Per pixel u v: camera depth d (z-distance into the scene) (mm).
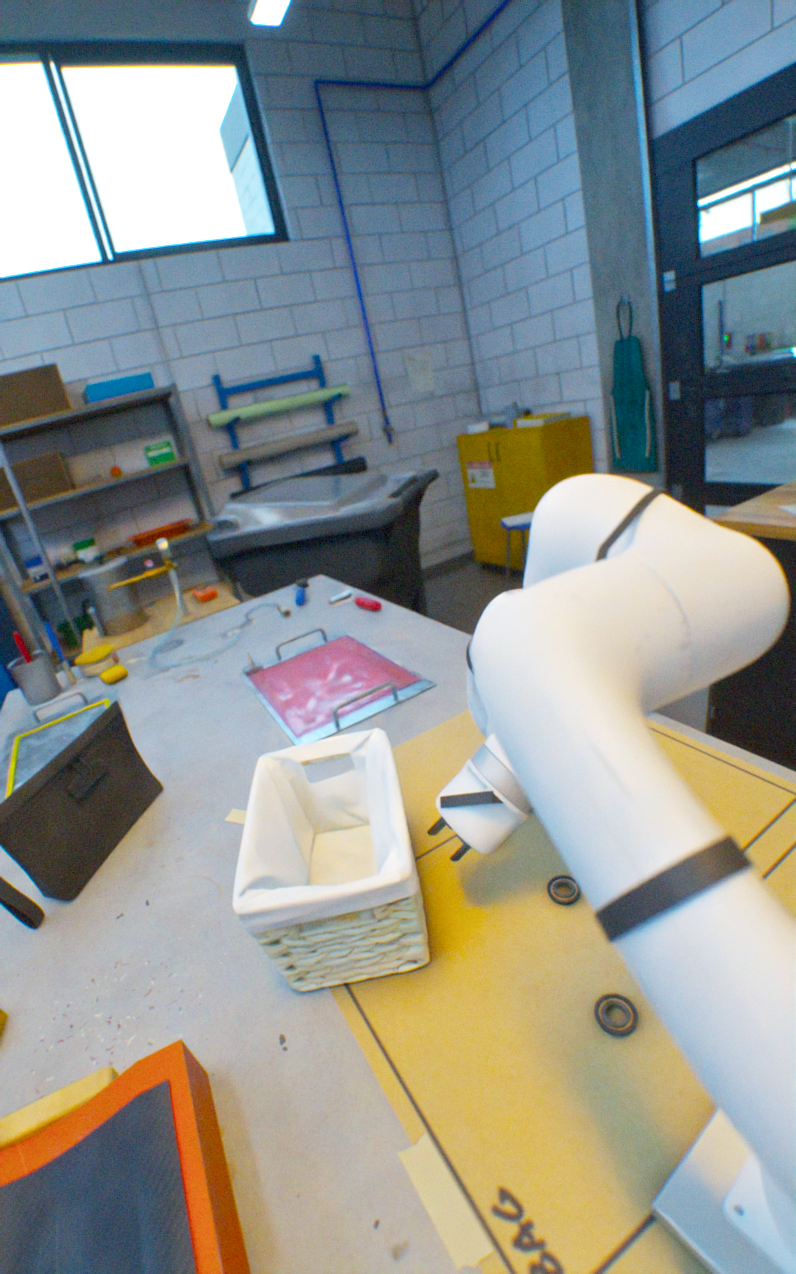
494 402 4070
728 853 152
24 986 544
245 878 447
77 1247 294
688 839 157
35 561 2756
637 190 2481
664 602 224
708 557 238
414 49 3197
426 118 3369
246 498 2236
